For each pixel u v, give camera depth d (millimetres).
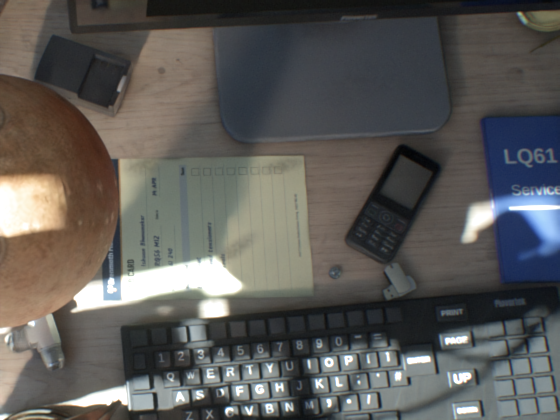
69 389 876
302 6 813
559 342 875
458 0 819
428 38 954
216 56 949
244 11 816
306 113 932
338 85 940
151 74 956
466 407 858
